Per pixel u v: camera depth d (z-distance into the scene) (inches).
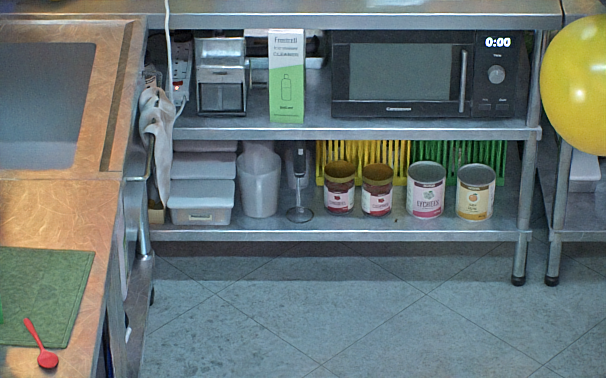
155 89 153.07
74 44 154.79
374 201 174.06
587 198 178.37
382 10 158.43
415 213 175.44
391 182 175.19
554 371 167.50
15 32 155.95
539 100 164.65
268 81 173.49
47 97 158.04
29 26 156.83
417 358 169.12
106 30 156.20
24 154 159.32
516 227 174.27
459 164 179.16
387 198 174.26
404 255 182.66
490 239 174.41
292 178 181.37
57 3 159.60
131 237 147.20
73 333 120.97
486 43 162.01
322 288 178.12
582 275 179.82
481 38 161.72
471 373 167.30
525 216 172.81
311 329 172.75
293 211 176.56
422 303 176.09
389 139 167.15
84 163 138.81
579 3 159.54
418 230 173.88
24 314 122.39
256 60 174.51
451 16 158.12
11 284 125.18
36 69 156.31
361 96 166.03
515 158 184.38
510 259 182.07
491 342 171.07
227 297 176.92
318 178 179.58
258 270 180.59
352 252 183.10
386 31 161.32
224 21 158.53
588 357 169.18
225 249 183.55
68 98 158.10
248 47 175.61
